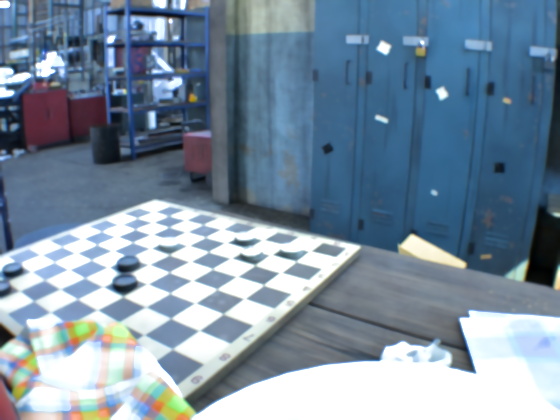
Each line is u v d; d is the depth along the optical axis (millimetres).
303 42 2644
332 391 129
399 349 375
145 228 642
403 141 2003
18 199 3298
